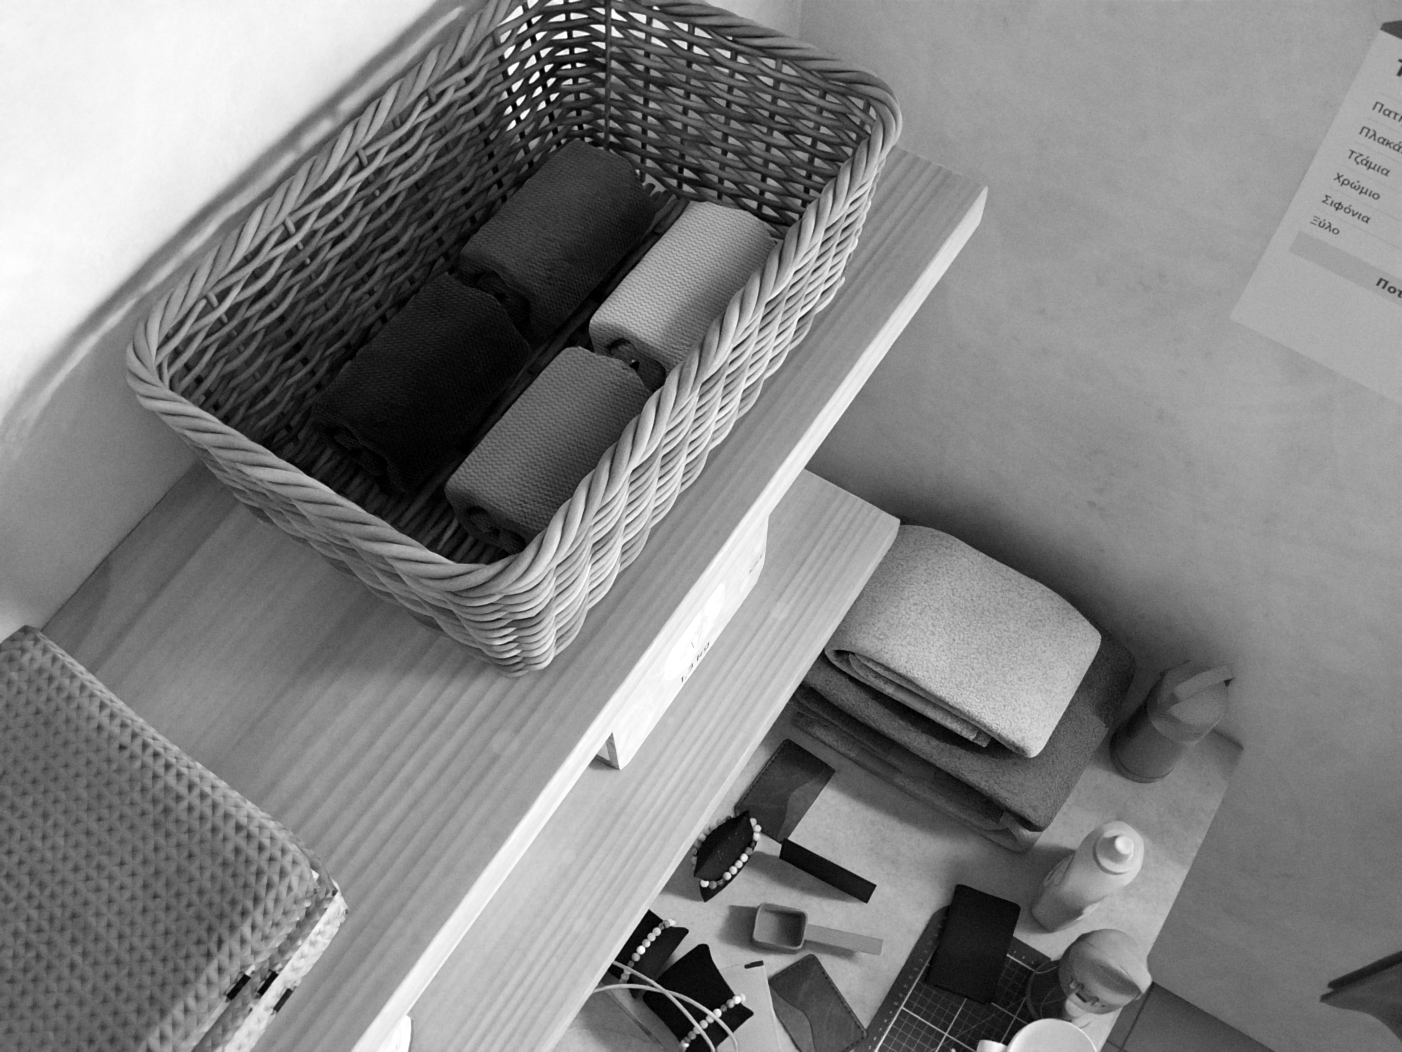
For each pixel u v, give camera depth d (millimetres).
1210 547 1125
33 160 415
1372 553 1005
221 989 395
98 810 423
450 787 503
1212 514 1088
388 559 425
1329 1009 1760
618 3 575
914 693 1204
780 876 1282
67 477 509
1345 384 888
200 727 515
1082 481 1160
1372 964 1168
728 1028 1160
